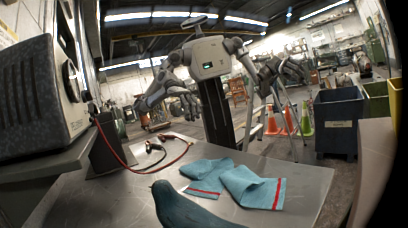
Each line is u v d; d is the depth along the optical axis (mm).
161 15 3534
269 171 213
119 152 464
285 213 106
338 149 564
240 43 861
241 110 3898
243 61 875
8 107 118
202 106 1087
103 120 455
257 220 123
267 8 5475
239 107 4344
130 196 283
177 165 389
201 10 5236
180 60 914
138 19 5039
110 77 8700
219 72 890
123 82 8949
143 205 242
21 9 292
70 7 1131
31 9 373
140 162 476
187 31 5588
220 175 255
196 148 470
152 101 810
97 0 2081
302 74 315
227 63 895
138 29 5841
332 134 643
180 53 906
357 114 388
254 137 1987
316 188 103
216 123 1085
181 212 118
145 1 4030
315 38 4716
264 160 256
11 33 249
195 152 441
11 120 119
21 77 128
